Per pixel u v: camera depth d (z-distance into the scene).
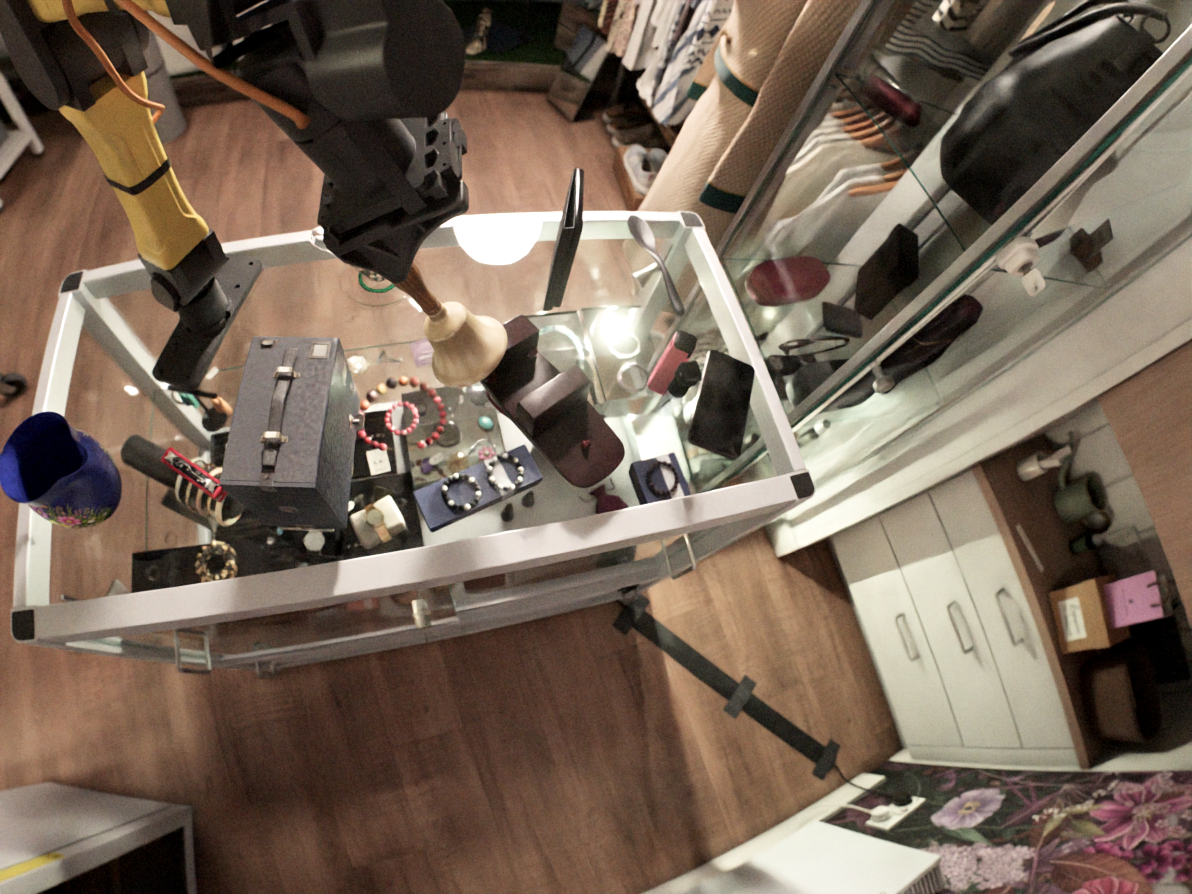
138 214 0.367
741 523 0.818
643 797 1.271
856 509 1.313
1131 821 0.613
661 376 0.657
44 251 1.352
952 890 0.723
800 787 1.375
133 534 1.160
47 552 0.432
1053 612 0.968
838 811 1.265
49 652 0.959
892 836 1.018
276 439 0.409
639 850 1.208
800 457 0.711
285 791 1.045
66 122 1.583
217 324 0.548
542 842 1.163
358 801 1.089
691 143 0.945
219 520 0.620
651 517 0.620
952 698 1.231
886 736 1.501
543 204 2.004
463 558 0.546
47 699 0.911
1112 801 0.696
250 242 0.622
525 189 2.016
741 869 1.008
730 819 1.295
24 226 1.356
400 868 1.047
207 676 1.095
